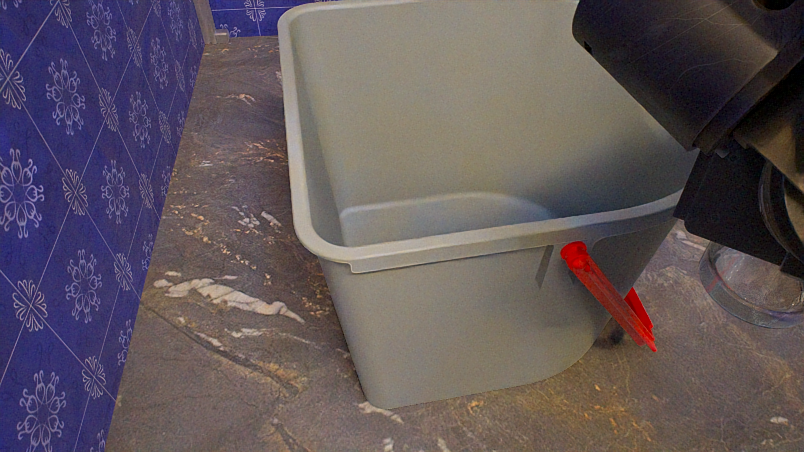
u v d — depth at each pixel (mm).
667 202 344
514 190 695
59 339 438
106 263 529
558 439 509
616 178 578
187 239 661
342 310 385
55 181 447
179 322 586
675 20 153
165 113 724
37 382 404
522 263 365
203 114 818
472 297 388
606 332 583
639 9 159
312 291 614
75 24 495
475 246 325
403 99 589
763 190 188
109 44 565
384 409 526
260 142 778
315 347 569
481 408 528
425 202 699
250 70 894
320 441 506
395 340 417
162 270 631
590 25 176
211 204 699
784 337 580
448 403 531
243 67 899
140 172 628
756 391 540
